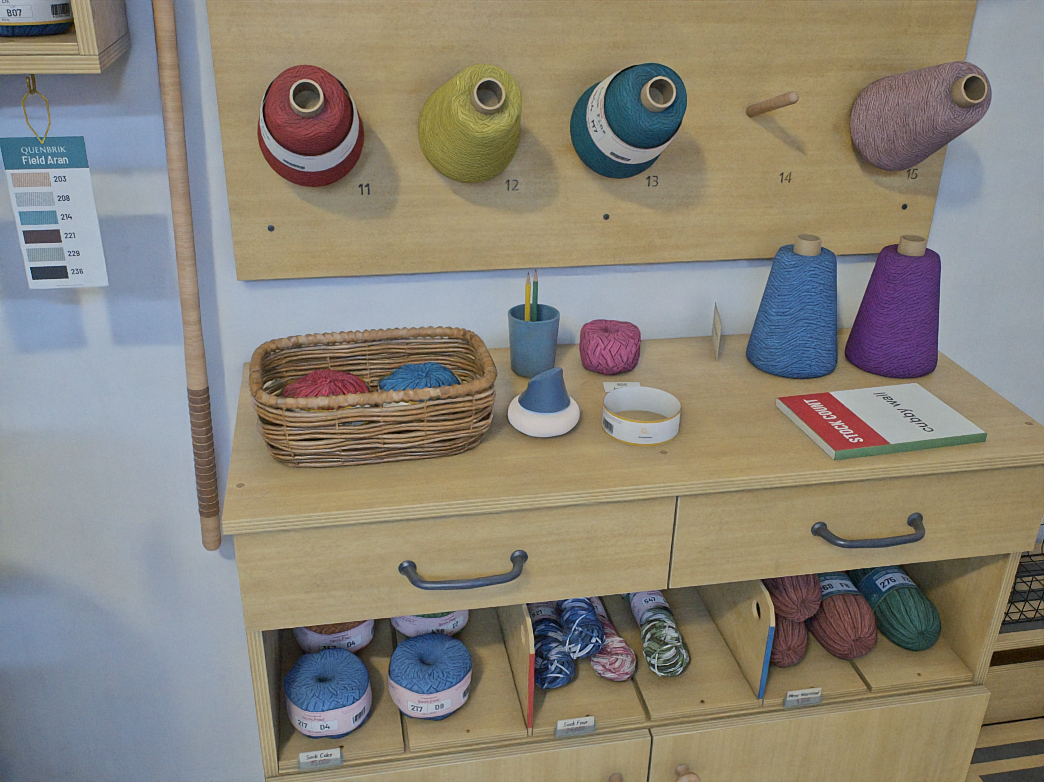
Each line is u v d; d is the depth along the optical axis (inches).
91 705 63.67
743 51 52.05
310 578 43.94
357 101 49.49
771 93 53.32
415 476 44.95
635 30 50.54
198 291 51.21
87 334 53.21
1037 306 64.06
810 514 47.72
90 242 44.39
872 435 48.36
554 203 53.71
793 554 48.61
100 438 55.91
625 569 47.05
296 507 42.47
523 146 52.04
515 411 48.16
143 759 66.35
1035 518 50.62
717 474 45.69
